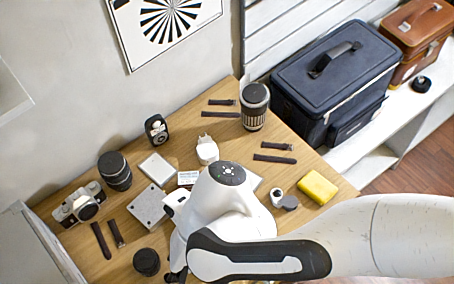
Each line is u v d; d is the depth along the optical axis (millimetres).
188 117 1237
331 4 1324
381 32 1378
